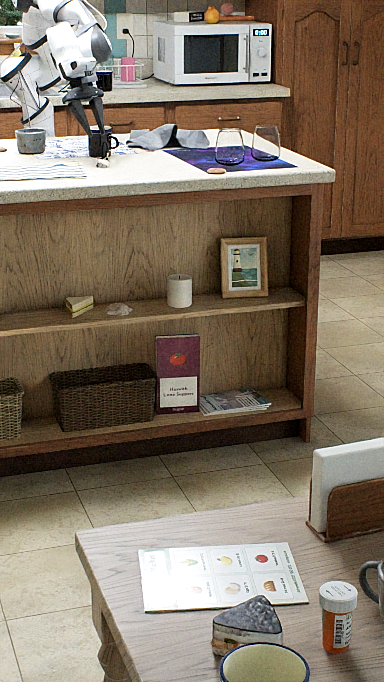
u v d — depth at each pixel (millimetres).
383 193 5718
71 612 2697
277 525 1593
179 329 3548
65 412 3360
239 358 3650
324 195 5618
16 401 3292
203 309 3381
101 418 3406
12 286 3331
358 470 1545
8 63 3887
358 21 5372
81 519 3135
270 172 3248
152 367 3562
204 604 1396
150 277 3460
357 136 5575
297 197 3479
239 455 3533
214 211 3455
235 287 3485
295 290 3572
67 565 2902
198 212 3439
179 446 3543
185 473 3411
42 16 3773
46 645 2569
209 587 1433
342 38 5375
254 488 3317
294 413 3548
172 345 3444
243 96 5141
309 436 3617
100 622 1550
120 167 3319
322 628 1307
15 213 3058
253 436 3616
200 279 3515
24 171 3239
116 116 5016
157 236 3423
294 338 3622
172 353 3453
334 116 5504
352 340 4570
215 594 1417
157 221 3407
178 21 5374
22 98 3945
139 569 1480
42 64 3907
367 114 5547
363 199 5694
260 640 1271
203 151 3577
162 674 1266
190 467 3450
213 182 3185
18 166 3314
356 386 4090
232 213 3476
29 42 3836
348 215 5694
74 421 3381
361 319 4829
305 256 3466
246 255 3478
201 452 3553
